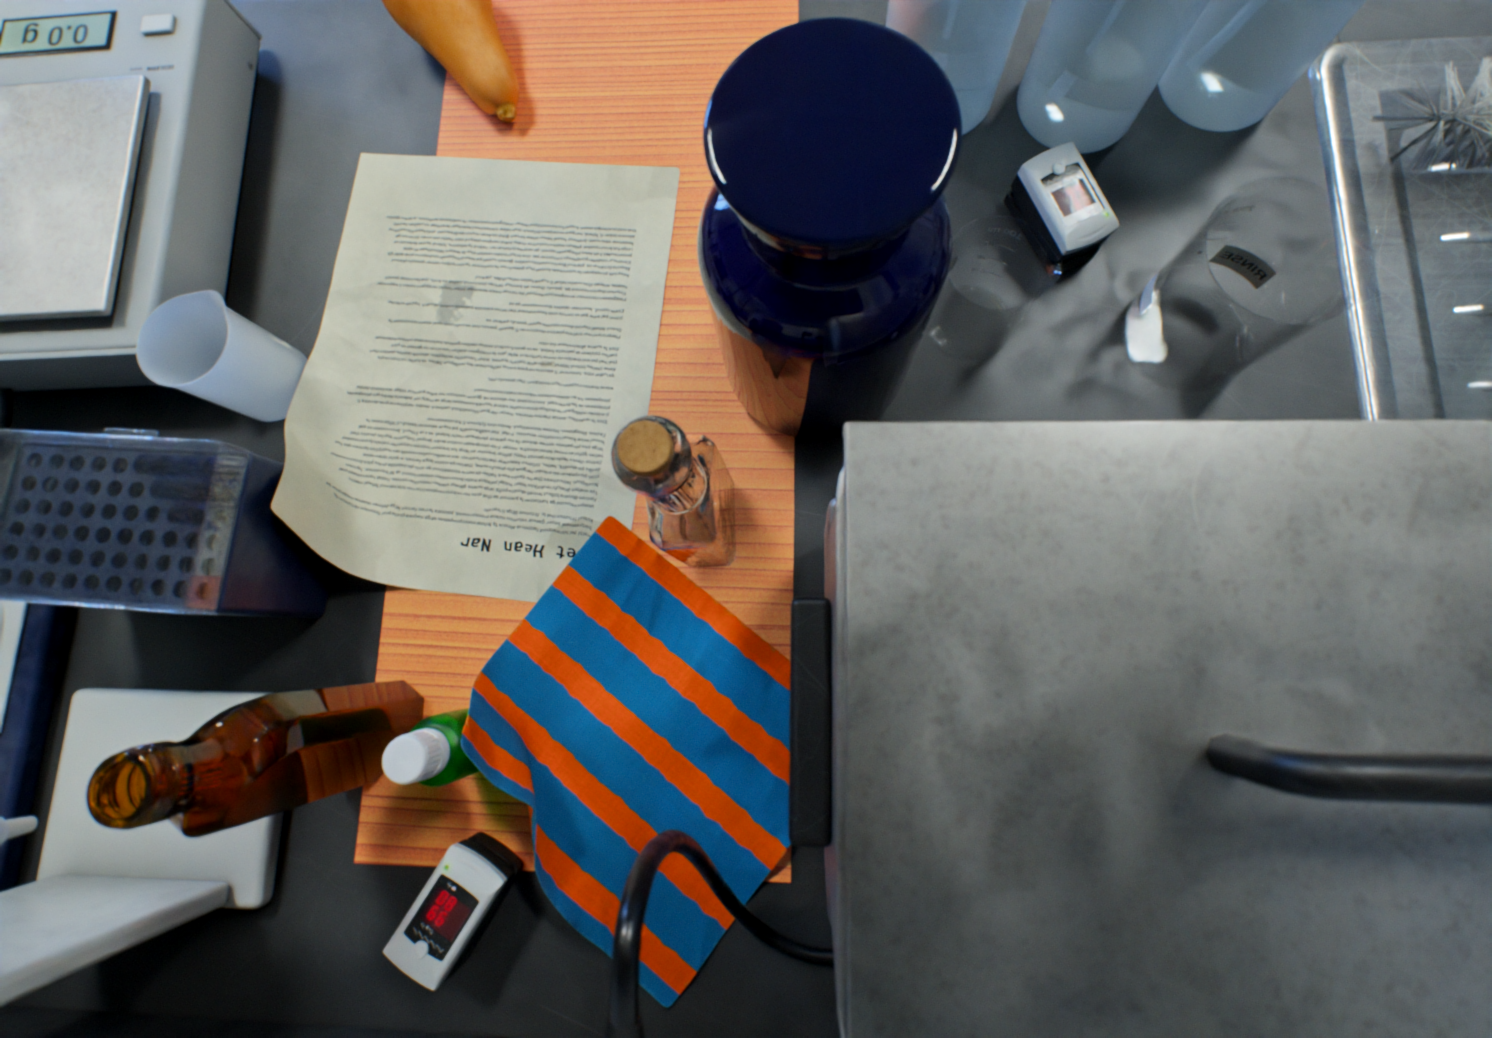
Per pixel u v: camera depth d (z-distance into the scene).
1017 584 0.191
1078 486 0.195
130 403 0.461
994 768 0.183
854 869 0.181
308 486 0.399
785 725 0.391
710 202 0.298
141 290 0.410
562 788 0.392
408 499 0.433
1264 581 0.187
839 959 0.185
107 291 0.400
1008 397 0.419
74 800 0.400
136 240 0.417
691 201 0.459
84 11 0.453
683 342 0.440
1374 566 0.185
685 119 0.471
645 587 0.411
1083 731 0.183
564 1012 0.373
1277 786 0.156
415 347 0.452
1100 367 0.419
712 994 0.370
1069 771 0.181
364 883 0.393
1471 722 0.177
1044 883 0.177
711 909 0.377
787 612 0.404
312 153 0.488
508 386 0.442
